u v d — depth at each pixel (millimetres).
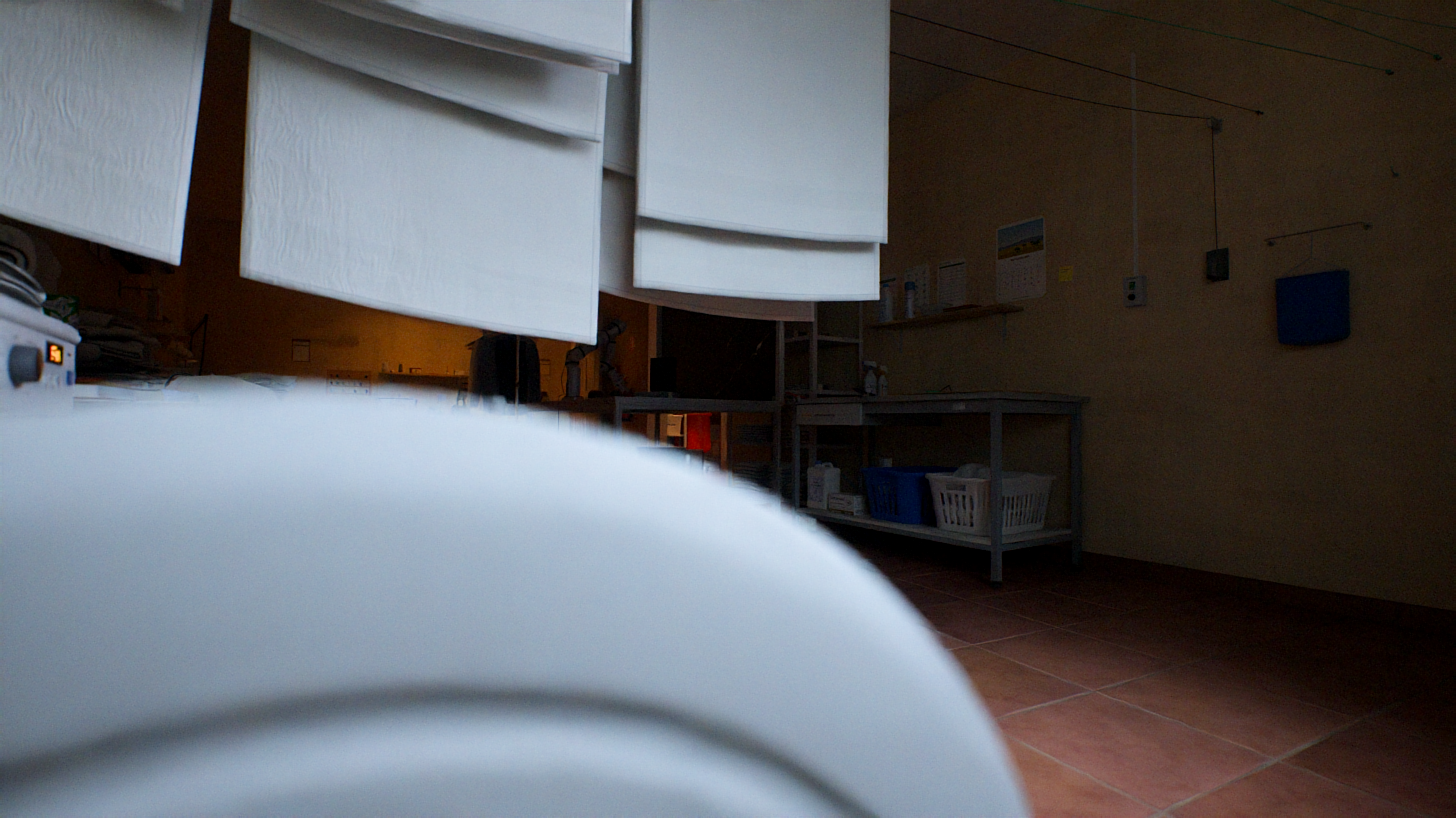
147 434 111
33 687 97
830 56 1393
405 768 118
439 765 121
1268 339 2747
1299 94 2676
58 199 915
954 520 3212
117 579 102
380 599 119
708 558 152
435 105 1115
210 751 108
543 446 143
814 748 162
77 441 107
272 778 110
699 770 149
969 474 3443
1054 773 1377
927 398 3239
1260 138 2784
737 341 5069
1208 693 1794
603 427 8442
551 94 1155
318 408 126
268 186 1013
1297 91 2682
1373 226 2483
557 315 1188
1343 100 2562
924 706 182
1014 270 3723
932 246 4204
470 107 1138
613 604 140
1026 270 3662
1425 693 1794
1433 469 2336
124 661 102
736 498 168
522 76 1132
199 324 6727
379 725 120
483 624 127
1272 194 2746
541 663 131
